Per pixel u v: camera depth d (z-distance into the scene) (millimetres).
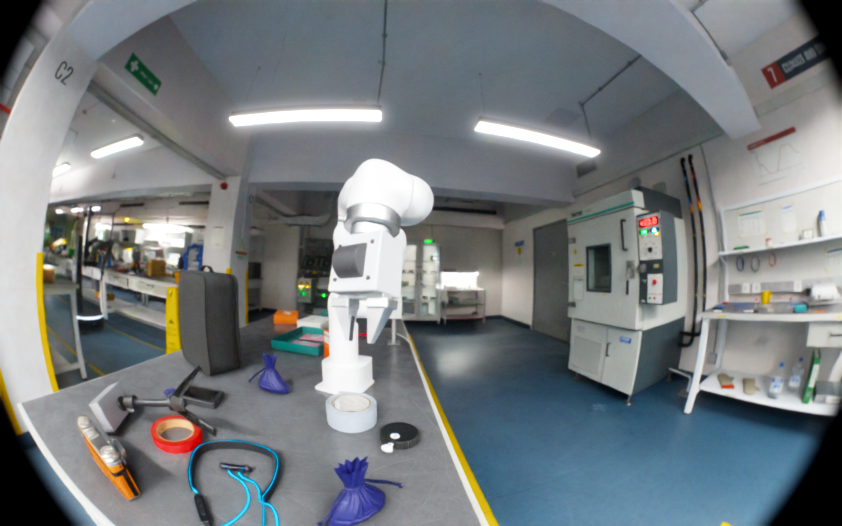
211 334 519
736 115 754
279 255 5735
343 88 2420
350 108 1870
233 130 2480
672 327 1543
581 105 2332
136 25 393
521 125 2074
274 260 5701
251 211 3255
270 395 500
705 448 518
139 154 2727
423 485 274
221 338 548
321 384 614
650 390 1527
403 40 1778
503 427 1538
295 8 1286
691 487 338
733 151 1040
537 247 4879
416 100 2686
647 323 1482
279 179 3123
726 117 844
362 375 619
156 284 2105
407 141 3431
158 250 5008
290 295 5436
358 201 320
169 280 2355
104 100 676
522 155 3671
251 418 380
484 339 4272
